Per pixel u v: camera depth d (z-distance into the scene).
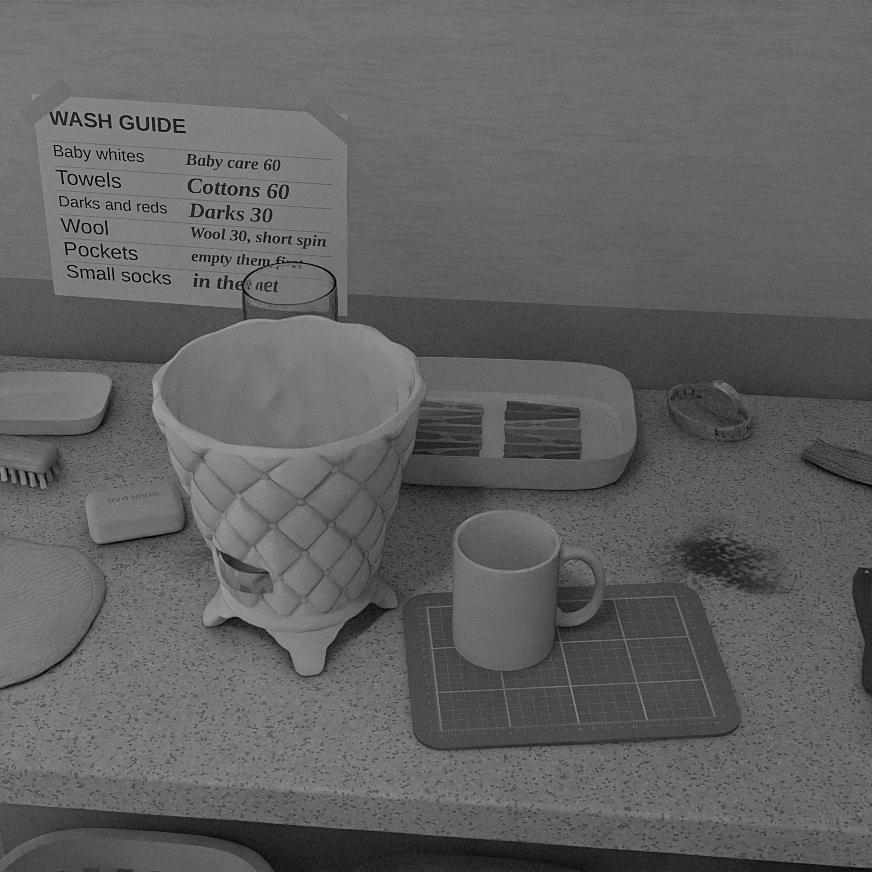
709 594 1.240
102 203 1.478
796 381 1.514
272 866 1.963
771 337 1.490
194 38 1.383
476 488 1.365
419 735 1.096
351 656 1.173
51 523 1.317
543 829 1.054
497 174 1.426
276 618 1.147
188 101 1.416
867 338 1.481
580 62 1.362
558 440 1.412
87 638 1.189
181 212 1.476
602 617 1.209
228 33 1.378
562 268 1.472
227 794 1.065
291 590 1.124
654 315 1.489
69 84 1.418
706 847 1.049
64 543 1.293
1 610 1.211
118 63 1.403
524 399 1.490
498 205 1.443
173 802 1.074
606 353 1.517
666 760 1.081
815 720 1.116
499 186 1.432
